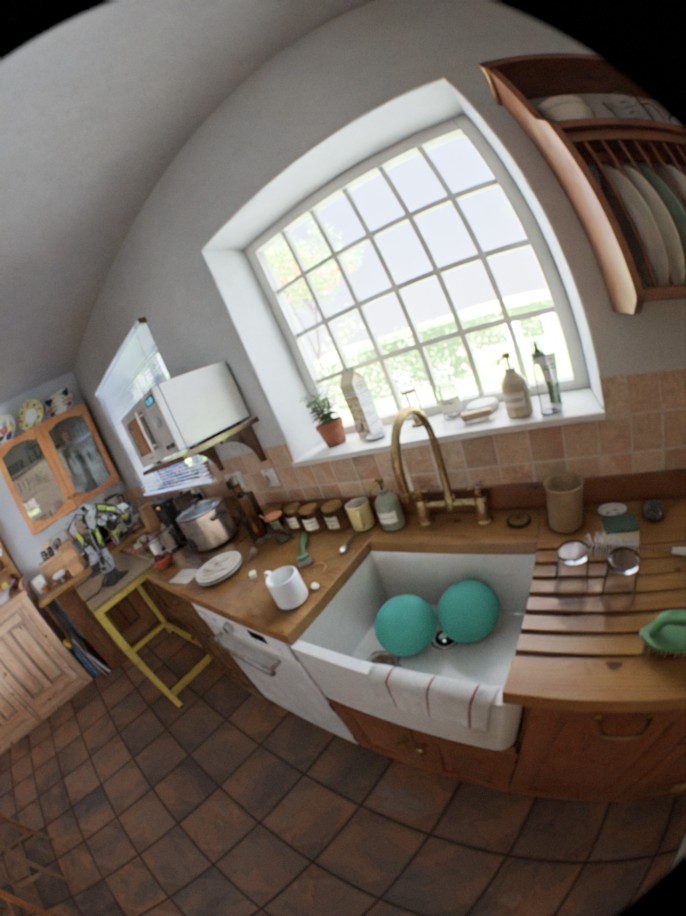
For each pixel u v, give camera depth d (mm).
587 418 580
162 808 1000
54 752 1416
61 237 936
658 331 363
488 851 472
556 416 647
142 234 1176
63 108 255
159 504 2069
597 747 323
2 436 2143
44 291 1254
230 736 1398
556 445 682
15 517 2314
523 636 475
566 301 634
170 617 2688
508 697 398
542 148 270
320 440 1459
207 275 1102
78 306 1677
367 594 1029
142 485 2692
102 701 1918
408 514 1082
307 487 1367
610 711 268
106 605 1487
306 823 842
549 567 578
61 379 2639
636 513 526
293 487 1422
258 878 613
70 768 1272
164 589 1532
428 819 701
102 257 1319
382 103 410
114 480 2823
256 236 1119
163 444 1181
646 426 483
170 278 1230
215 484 1800
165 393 1077
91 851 675
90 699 1968
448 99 360
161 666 2167
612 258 292
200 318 1252
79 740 1532
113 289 1557
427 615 803
